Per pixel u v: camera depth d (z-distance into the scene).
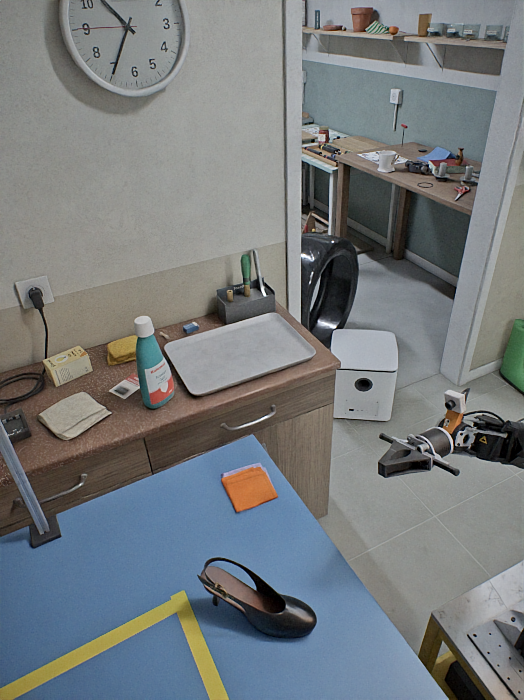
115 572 1.043
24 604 0.994
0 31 1.115
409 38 3.026
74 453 1.233
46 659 0.909
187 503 1.179
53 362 1.439
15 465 0.991
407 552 1.911
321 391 1.557
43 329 1.506
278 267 1.780
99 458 1.296
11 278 1.391
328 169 3.424
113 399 1.393
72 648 0.923
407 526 2.003
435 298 3.445
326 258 2.585
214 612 0.969
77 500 1.335
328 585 1.004
